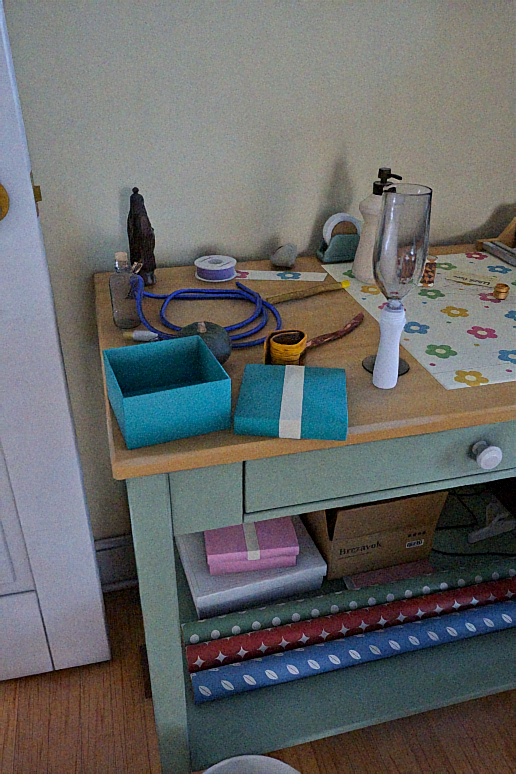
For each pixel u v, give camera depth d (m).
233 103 1.023
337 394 0.688
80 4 0.906
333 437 0.649
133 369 0.712
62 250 1.067
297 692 1.030
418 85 1.085
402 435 0.690
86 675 1.263
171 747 0.883
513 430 0.759
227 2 0.951
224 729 0.976
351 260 1.131
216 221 1.111
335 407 0.665
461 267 1.105
